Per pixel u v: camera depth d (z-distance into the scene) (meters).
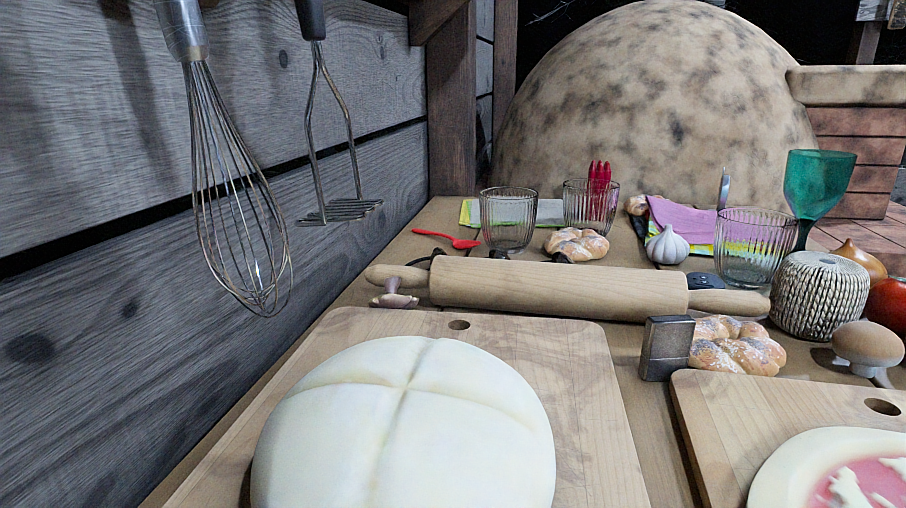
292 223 0.515
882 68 1.167
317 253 0.575
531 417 0.268
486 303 0.544
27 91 0.249
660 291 0.502
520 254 0.735
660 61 1.196
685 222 0.821
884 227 1.220
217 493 0.293
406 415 0.245
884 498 0.287
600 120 1.219
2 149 0.239
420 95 0.987
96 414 0.297
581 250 0.699
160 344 0.344
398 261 0.712
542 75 1.400
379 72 0.748
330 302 0.619
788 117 1.184
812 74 1.185
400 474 0.222
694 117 1.150
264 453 0.252
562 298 0.521
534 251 0.747
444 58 0.992
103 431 0.303
